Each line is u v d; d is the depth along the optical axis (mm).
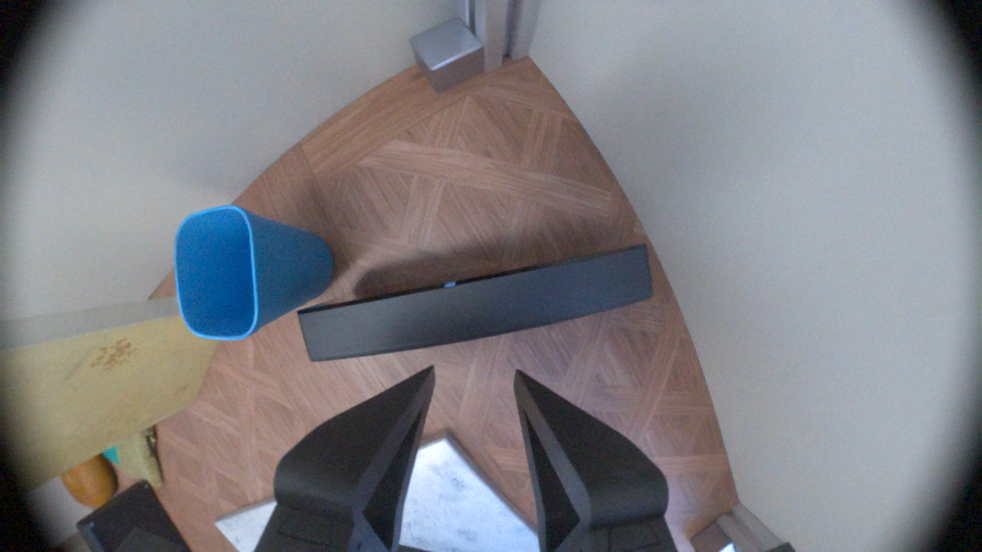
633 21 98
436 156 204
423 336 134
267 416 208
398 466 82
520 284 134
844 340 74
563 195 209
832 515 99
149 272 173
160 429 204
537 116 205
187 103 98
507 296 134
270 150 183
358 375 209
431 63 166
